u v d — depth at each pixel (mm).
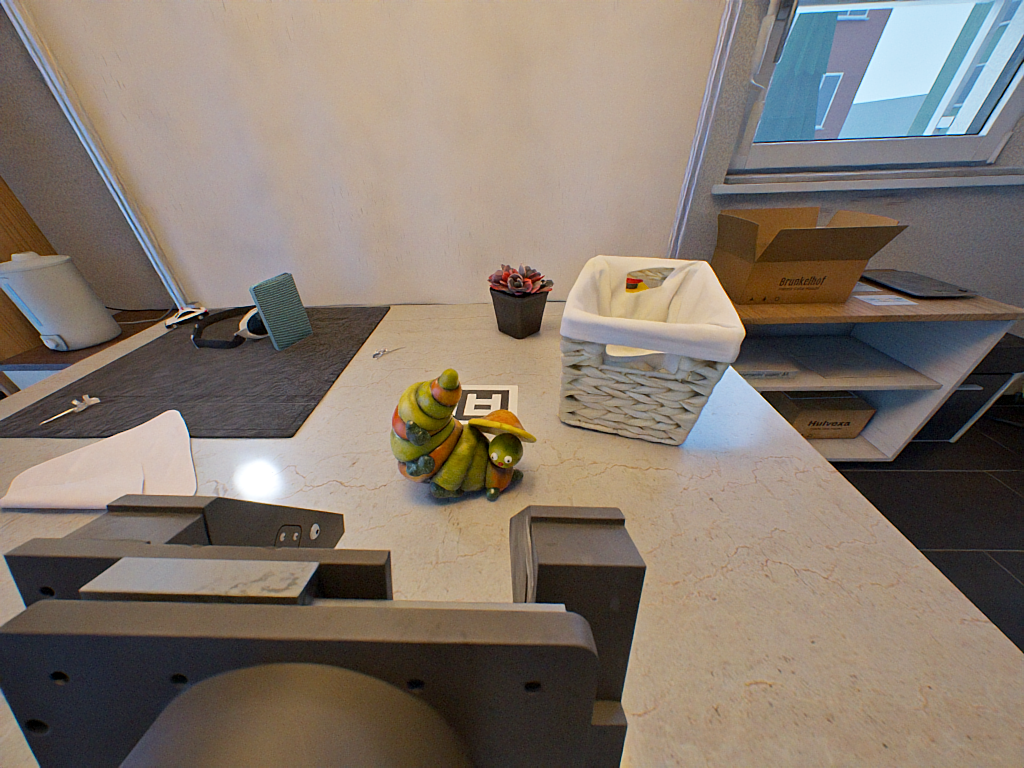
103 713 60
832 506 310
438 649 57
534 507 94
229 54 537
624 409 376
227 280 751
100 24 527
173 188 650
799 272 943
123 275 1329
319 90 559
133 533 82
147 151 616
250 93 564
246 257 725
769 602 248
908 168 1140
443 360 551
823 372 1143
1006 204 1107
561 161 609
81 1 513
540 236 682
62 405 474
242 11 512
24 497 325
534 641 57
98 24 527
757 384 1102
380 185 636
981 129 1082
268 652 57
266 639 56
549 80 549
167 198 658
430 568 276
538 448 382
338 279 743
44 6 516
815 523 297
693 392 341
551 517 90
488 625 59
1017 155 1071
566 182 627
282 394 479
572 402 391
